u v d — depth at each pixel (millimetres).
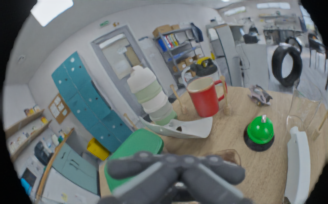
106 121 1298
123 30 1521
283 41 1366
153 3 1620
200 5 2513
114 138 1405
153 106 264
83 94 1013
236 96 254
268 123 99
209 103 222
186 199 56
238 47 841
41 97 697
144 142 201
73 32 865
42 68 594
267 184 55
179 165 55
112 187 121
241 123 179
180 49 2430
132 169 51
